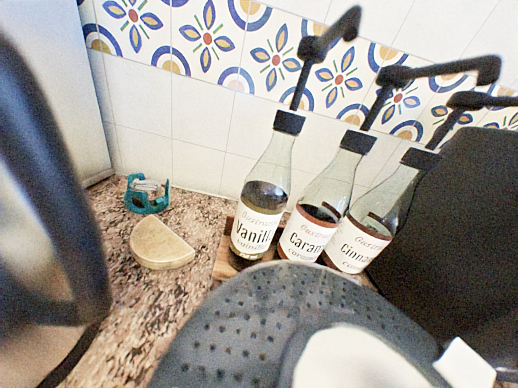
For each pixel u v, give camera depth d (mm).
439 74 127
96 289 103
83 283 95
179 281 271
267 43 333
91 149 380
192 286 269
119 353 187
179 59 350
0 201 90
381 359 104
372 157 445
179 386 87
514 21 306
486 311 204
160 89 380
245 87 372
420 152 204
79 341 170
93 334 189
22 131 54
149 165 478
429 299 259
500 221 208
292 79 362
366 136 188
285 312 123
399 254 318
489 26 311
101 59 355
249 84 369
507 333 192
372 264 370
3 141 53
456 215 250
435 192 283
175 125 419
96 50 347
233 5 307
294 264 178
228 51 341
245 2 305
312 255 266
